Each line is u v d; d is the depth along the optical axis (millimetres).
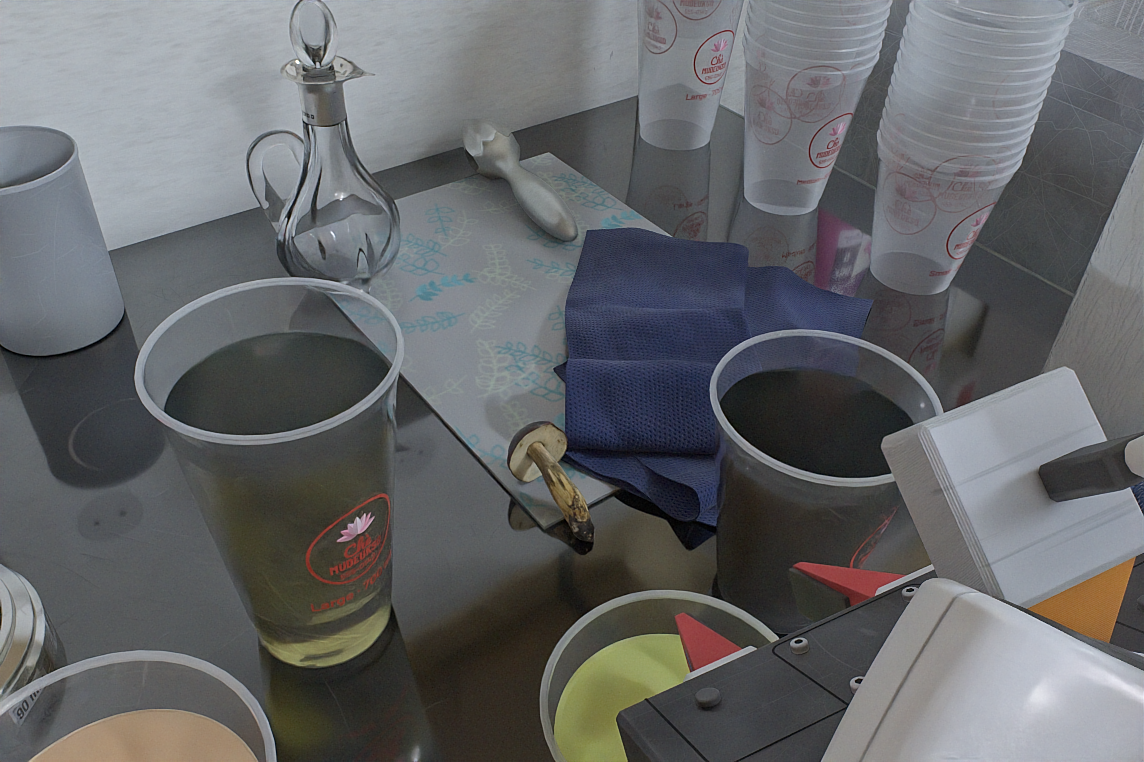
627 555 496
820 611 321
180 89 655
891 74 861
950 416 178
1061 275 800
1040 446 180
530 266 684
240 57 668
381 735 417
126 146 654
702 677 250
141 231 692
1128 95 708
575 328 605
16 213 536
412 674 440
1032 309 671
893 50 851
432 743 415
